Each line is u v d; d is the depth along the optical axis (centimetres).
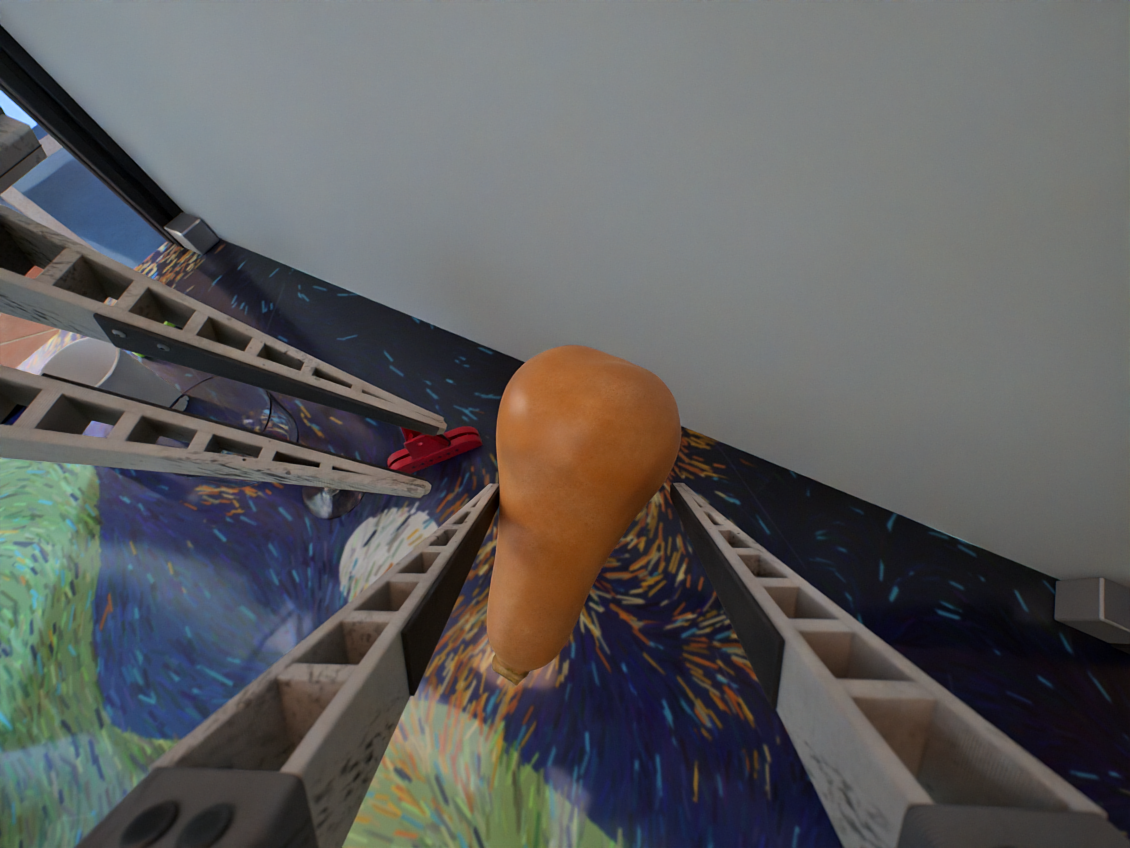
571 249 30.0
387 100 26.7
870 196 18.7
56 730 35.8
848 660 7.0
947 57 14.2
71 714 36.2
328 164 35.0
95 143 49.8
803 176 19.3
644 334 34.2
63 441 8.7
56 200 179.3
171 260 60.2
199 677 36.8
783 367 30.0
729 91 17.9
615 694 34.3
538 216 28.9
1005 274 18.8
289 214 45.4
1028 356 21.3
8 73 42.1
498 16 19.6
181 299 10.8
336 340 51.9
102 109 45.4
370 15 22.5
